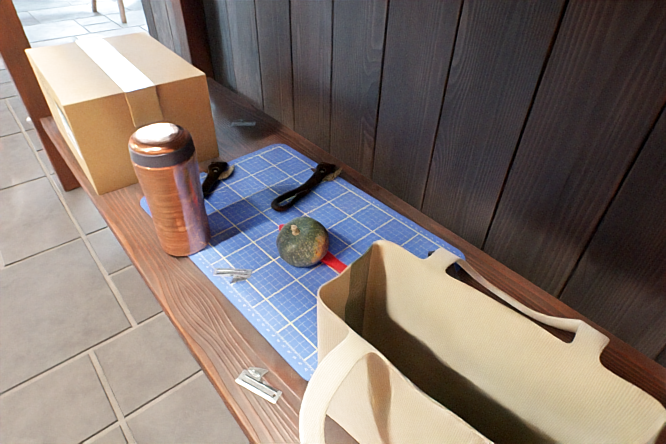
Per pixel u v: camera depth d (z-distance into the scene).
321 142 0.882
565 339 0.507
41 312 0.750
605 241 0.502
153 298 0.781
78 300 0.773
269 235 0.634
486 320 0.324
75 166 0.771
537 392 0.309
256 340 0.495
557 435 0.325
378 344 0.455
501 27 0.496
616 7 0.404
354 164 0.823
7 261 0.844
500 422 0.375
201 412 0.619
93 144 0.655
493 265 0.601
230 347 0.487
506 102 0.528
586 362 0.284
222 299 0.541
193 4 0.999
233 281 0.558
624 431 0.280
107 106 0.640
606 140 0.458
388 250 0.368
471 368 0.348
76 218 0.952
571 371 0.289
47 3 2.417
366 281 0.392
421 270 0.352
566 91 0.469
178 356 0.689
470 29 0.527
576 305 0.567
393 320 0.402
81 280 0.810
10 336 0.710
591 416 0.288
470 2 0.513
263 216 0.668
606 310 0.536
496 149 0.566
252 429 0.416
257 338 0.497
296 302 0.536
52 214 0.961
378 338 0.449
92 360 0.683
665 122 0.410
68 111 0.611
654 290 0.481
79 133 0.635
